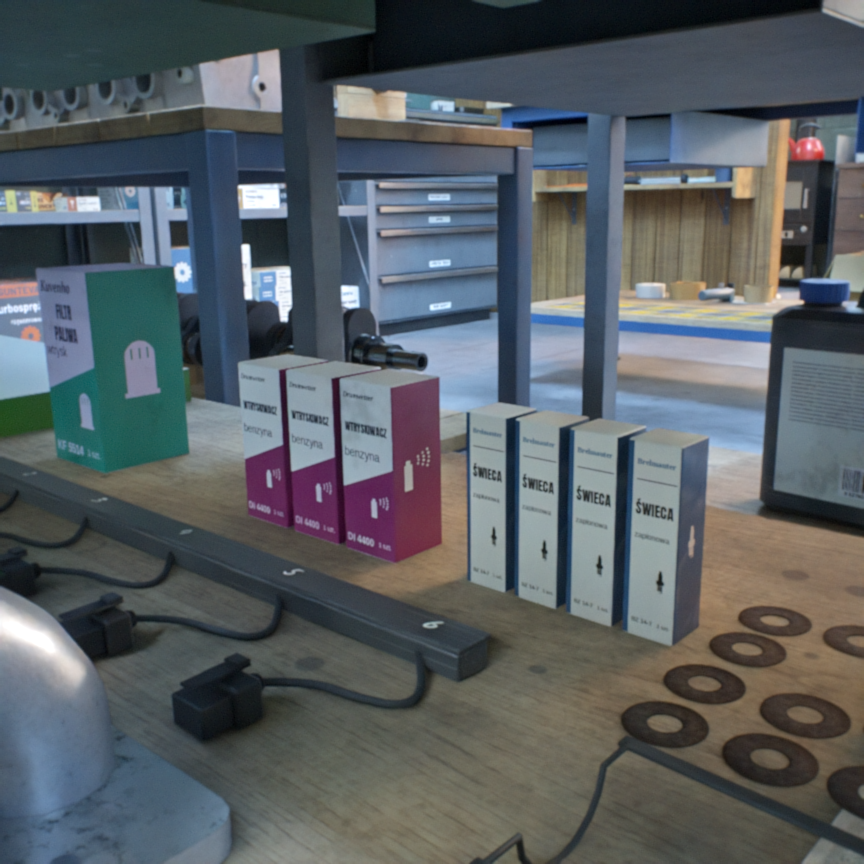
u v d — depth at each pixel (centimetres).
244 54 79.6
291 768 33.1
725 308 268.4
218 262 104.2
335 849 28.9
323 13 66.3
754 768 32.5
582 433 42.6
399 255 400.1
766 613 44.7
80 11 61.3
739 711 36.3
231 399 108.3
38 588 49.2
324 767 33.1
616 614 43.7
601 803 30.9
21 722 27.7
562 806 30.8
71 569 49.8
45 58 80.1
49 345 72.3
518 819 30.1
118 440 70.6
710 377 300.3
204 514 60.6
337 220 99.1
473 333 411.0
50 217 279.0
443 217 417.3
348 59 96.6
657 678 38.9
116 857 26.9
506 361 150.1
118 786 30.2
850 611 44.9
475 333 410.9
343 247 398.0
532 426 44.4
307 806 31.0
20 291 281.2
